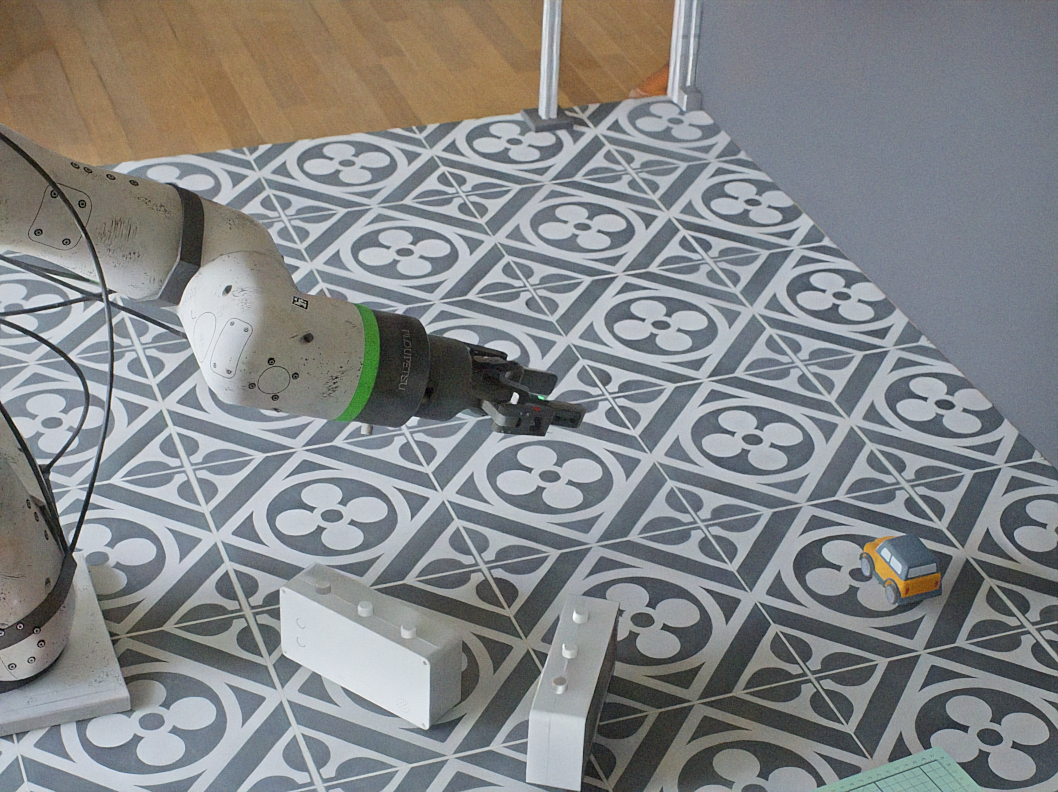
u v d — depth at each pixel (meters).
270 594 2.166
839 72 2.742
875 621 2.170
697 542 2.269
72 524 2.249
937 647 2.140
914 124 2.585
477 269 2.735
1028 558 2.270
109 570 2.187
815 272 2.765
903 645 2.140
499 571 2.213
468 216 2.852
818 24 2.775
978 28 2.418
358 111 4.729
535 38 5.100
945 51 2.492
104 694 2.002
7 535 1.723
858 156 2.730
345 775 1.951
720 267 2.766
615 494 2.336
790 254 2.802
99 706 1.995
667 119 3.125
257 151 2.985
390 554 2.229
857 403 2.509
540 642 2.121
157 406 2.442
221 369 1.795
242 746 1.978
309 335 1.815
